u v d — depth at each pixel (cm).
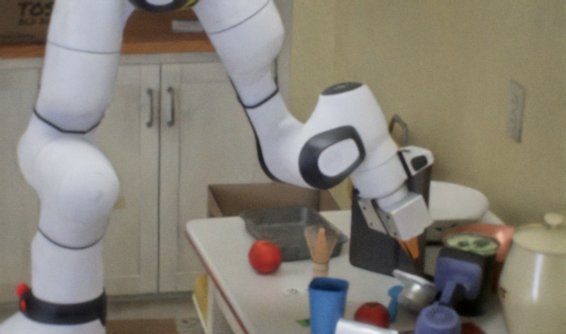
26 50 428.5
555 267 257.3
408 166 251.5
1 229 444.6
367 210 257.6
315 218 313.1
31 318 242.3
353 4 420.3
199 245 304.8
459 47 348.8
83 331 242.4
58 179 229.3
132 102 443.7
